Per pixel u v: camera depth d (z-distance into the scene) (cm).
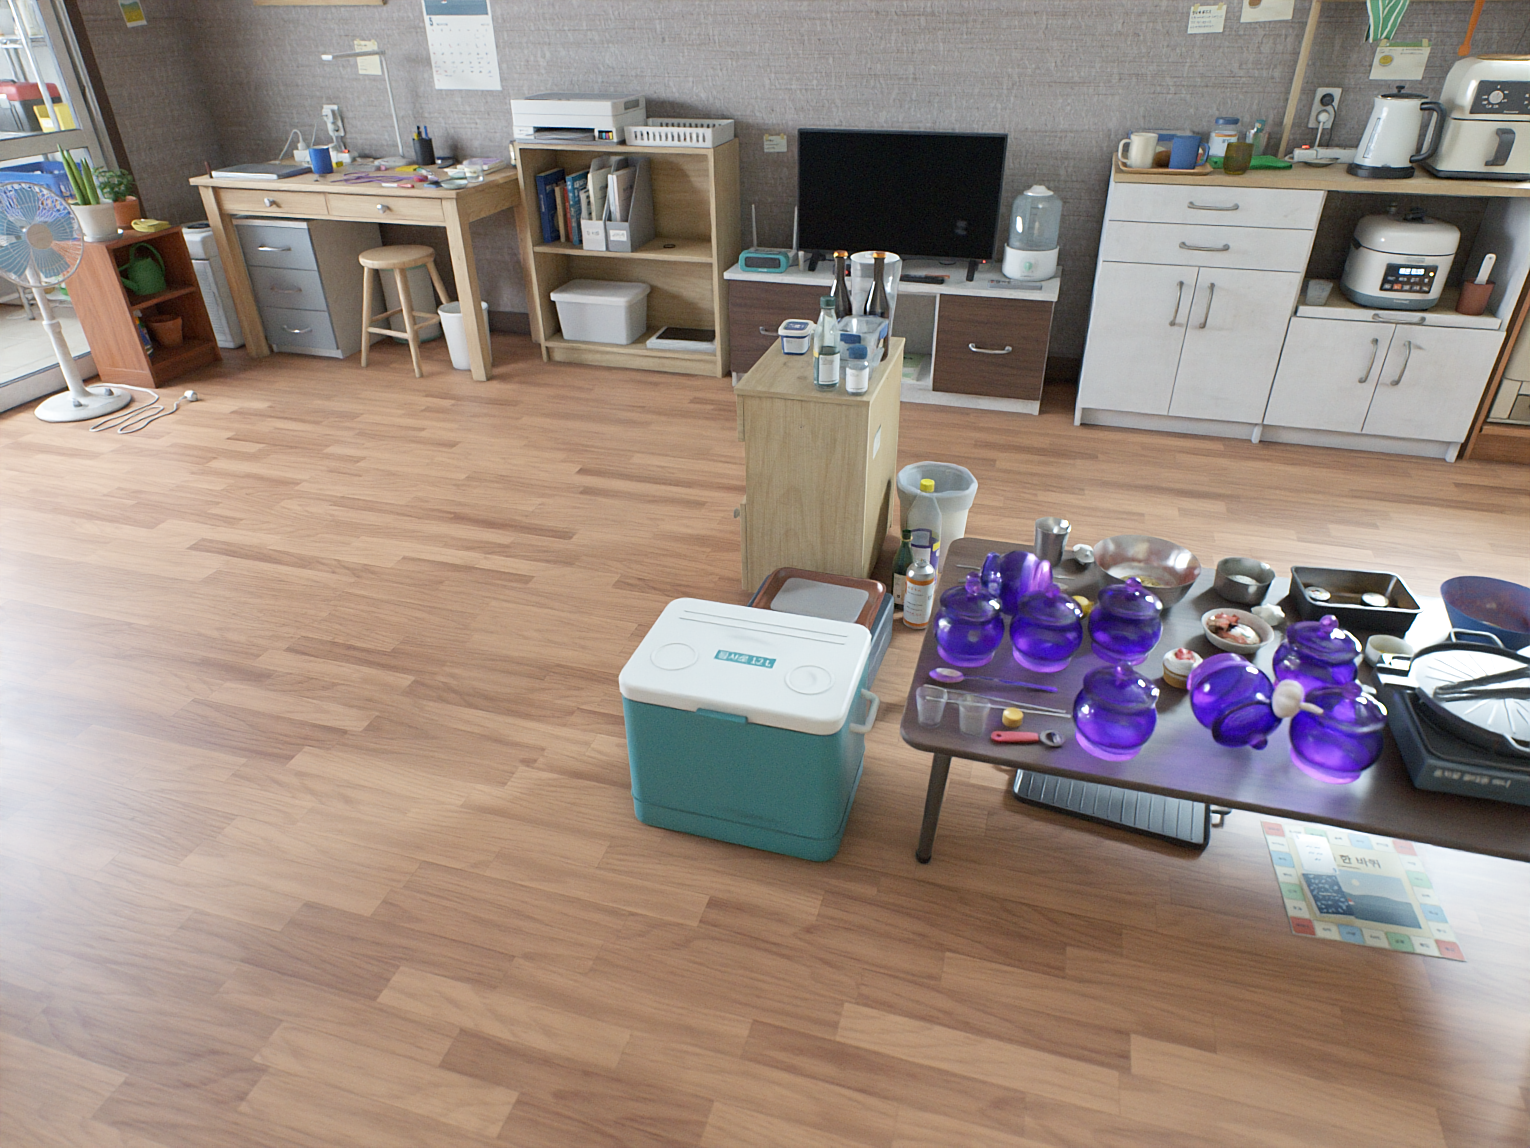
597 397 375.4
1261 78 317.6
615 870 174.8
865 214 350.3
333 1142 134.1
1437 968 155.8
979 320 342.4
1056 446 331.6
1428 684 147.9
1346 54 308.2
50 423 358.5
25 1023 150.1
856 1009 150.7
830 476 225.2
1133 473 312.9
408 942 162.1
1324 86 313.9
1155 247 309.0
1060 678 168.2
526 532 283.3
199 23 413.8
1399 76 306.9
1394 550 269.3
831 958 158.6
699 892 170.4
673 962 158.2
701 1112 137.1
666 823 182.1
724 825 177.8
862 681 177.4
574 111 353.0
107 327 379.1
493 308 442.6
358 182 368.7
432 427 351.5
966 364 351.7
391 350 426.6
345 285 413.4
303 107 419.6
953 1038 146.4
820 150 343.6
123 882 173.6
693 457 326.9
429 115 405.2
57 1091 140.7
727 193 368.6
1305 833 180.4
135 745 205.1
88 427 354.9
